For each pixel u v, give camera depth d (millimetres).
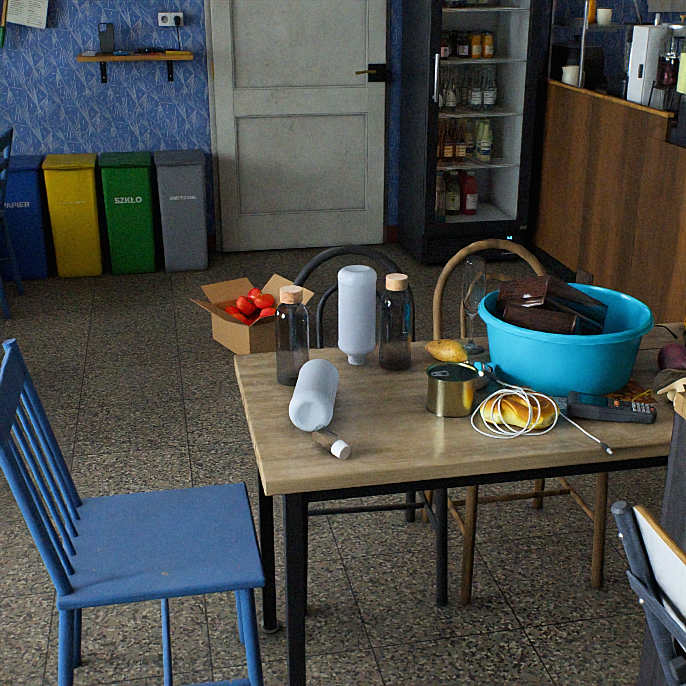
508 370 2098
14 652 2432
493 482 1880
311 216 5784
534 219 5595
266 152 5609
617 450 1853
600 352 2000
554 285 2096
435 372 1983
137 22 5259
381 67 5534
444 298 4992
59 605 1884
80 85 5317
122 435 3546
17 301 4947
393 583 2702
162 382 3994
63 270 5295
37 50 5211
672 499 1551
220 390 3919
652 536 1101
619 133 4508
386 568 2769
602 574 2675
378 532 2944
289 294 2040
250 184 5657
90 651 2435
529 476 1891
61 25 5191
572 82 5225
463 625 2531
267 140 5585
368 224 5872
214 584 1939
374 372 2184
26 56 5211
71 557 2022
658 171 4185
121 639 2478
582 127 4889
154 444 3480
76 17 5191
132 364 4172
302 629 1907
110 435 3546
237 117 5495
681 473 1517
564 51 5448
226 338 4333
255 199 5695
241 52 5383
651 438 1881
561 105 5118
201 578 1953
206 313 4778
